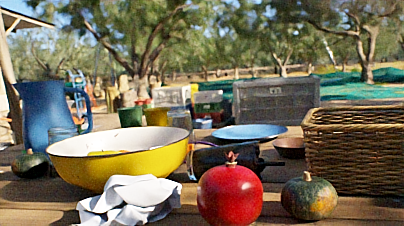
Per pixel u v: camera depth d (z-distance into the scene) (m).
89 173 0.508
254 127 1.036
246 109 4.784
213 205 0.393
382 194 0.479
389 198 0.475
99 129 6.375
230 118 5.587
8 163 0.863
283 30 16.977
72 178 0.525
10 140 5.341
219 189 0.390
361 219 0.424
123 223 0.437
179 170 0.686
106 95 8.896
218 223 0.399
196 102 5.168
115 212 0.448
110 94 8.876
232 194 0.388
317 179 0.434
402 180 0.463
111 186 0.464
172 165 0.564
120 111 1.015
